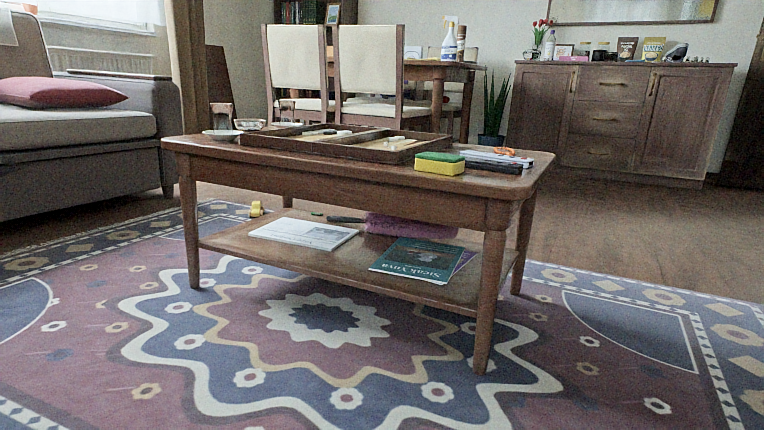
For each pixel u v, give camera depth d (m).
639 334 1.283
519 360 1.130
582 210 2.570
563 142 3.513
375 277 1.195
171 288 1.413
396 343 1.175
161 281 1.456
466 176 0.976
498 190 0.904
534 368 1.102
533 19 3.805
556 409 0.968
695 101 3.118
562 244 2.001
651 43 3.447
